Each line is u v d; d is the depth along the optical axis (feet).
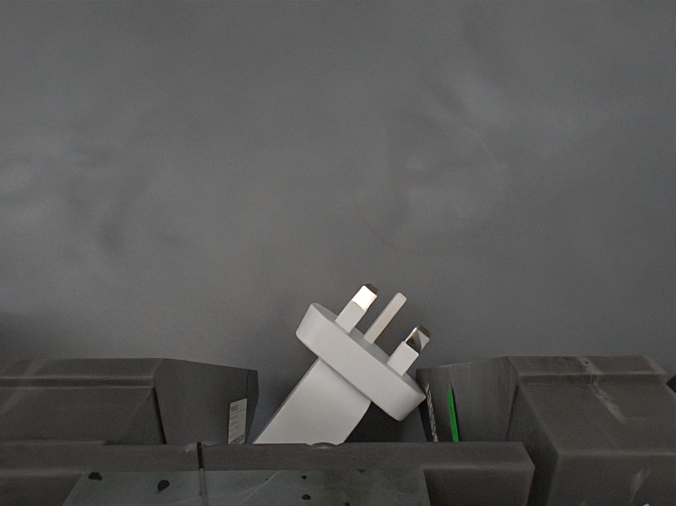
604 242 0.620
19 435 0.197
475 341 0.588
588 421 0.208
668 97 0.667
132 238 0.598
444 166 0.634
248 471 0.167
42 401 0.218
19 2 0.660
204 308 0.584
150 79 0.643
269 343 0.578
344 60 0.660
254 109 0.640
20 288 0.580
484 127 0.647
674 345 0.596
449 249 0.610
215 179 0.618
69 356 0.566
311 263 0.600
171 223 0.604
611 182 0.638
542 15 0.687
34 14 0.657
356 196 0.620
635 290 0.609
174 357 0.570
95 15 0.660
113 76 0.642
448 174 0.631
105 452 0.175
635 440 0.198
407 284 0.599
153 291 0.585
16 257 0.588
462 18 0.681
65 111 0.629
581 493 0.199
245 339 0.578
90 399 0.219
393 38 0.670
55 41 0.650
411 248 0.609
